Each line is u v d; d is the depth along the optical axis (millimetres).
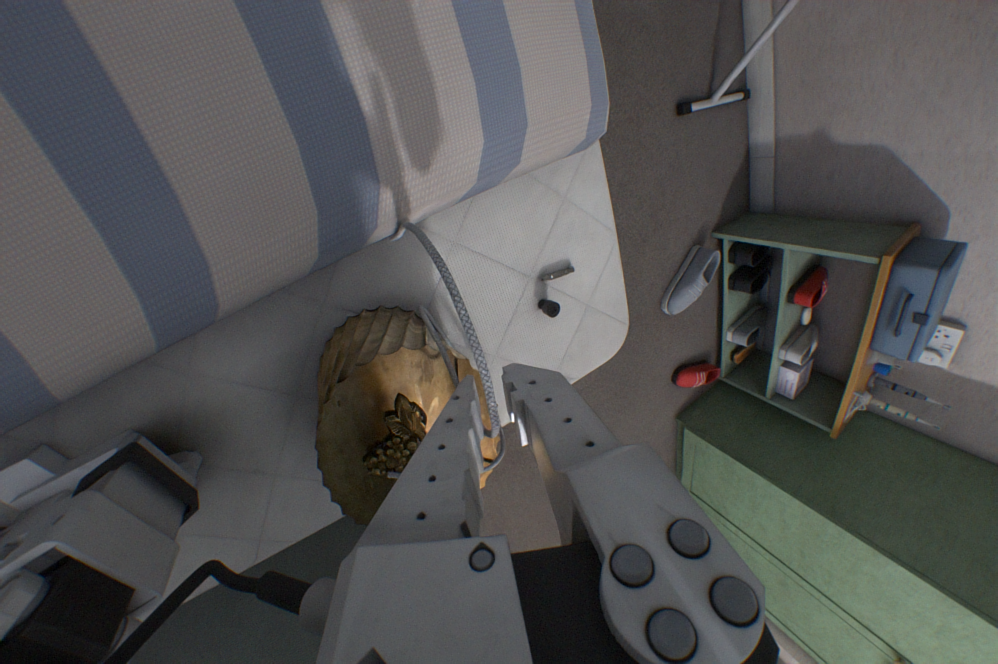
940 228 767
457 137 139
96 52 77
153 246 102
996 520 722
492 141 148
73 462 167
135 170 92
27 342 92
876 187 864
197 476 213
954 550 716
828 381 1223
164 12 81
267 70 100
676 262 1148
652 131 924
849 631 978
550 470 79
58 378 102
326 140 117
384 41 113
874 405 1038
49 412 160
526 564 54
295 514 257
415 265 239
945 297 721
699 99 964
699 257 1125
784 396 1247
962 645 654
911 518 819
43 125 77
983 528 723
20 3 66
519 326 294
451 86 130
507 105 145
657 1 788
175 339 126
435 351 174
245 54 95
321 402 171
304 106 109
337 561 304
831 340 1194
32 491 151
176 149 96
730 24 921
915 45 647
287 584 64
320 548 321
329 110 113
